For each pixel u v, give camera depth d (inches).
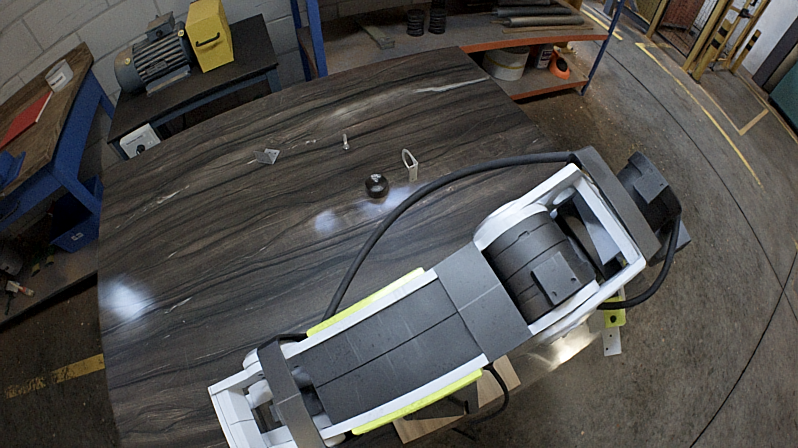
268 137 31.53
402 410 6.70
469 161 30.16
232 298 23.67
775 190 69.42
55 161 26.81
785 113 97.60
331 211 27.47
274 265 25.10
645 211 7.71
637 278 24.58
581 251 8.68
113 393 18.66
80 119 33.86
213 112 62.86
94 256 46.80
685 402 41.35
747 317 48.07
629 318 50.92
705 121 82.66
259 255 25.47
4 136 27.34
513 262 6.98
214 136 31.86
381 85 35.28
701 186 67.05
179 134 32.29
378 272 25.00
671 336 48.42
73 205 48.68
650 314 50.99
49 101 29.90
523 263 6.85
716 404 39.62
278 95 34.70
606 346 12.09
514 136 31.92
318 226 26.79
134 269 24.36
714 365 43.97
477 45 53.27
